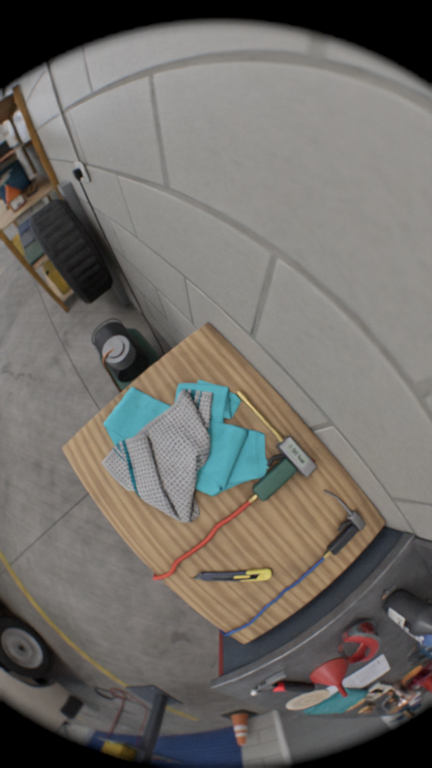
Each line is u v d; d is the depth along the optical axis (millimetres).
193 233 328
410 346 168
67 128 218
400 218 97
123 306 1516
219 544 446
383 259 136
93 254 779
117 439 495
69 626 899
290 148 110
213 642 941
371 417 292
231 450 470
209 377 538
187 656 894
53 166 546
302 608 415
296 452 456
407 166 59
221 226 266
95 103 124
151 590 1054
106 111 144
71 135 251
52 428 1300
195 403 507
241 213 221
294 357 372
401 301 148
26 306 1568
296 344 341
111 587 1044
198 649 918
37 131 289
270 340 399
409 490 295
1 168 476
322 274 205
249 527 456
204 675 826
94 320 1493
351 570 424
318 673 233
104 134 210
